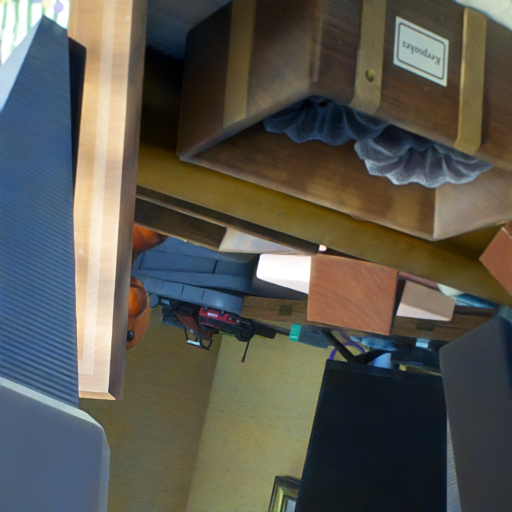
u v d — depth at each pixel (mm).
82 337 305
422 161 512
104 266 300
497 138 446
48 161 61
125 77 296
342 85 400
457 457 96
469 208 536
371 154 495
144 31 307
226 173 489
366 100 404
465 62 436
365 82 404
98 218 301
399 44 417
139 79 304
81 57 71
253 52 430
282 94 408
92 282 302
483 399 96
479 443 94
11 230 55
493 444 93
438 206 555
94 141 301
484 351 97
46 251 56
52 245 57
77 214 304
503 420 93
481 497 92
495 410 94
